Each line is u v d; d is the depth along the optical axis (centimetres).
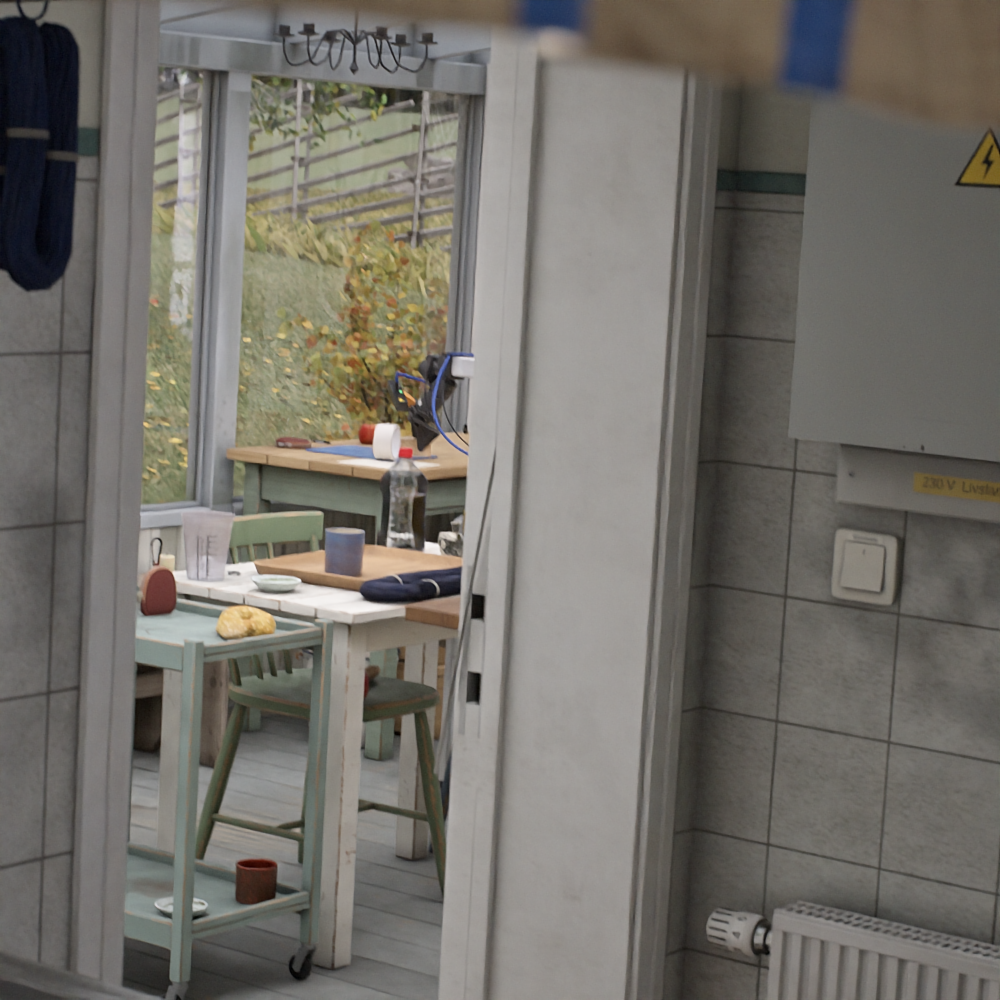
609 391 321.0
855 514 317.7
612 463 321.4
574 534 325.4
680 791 330.4
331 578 538.5
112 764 247.4
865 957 311.2
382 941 545.7
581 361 323.0
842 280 302.3
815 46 49.7
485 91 805.2
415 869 603.2
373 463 713.1
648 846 323.9
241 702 562.0
